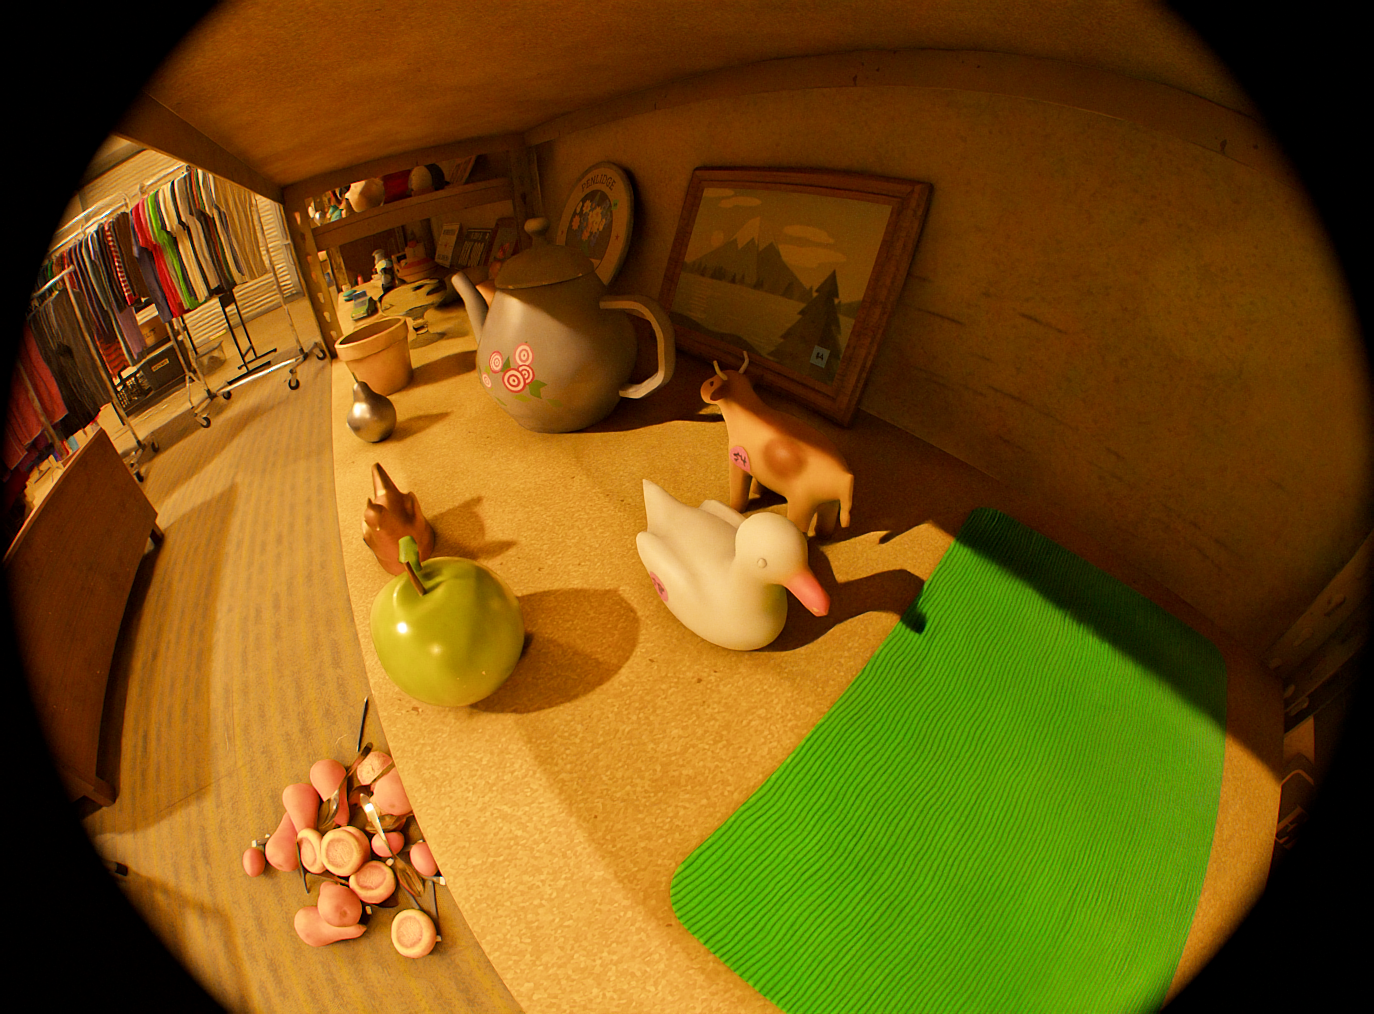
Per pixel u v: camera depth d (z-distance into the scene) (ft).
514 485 1.104
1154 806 0.401
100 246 3.228
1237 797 0.340
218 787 1.550
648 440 1.241
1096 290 0.756
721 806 0.545
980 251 0.952
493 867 0.462
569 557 0.914
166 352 7.442
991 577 0.820
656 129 1.576
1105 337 0.788
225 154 0.551
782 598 0.686
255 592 2.819
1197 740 0.453
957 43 0.553
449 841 0.481
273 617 2.645
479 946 1.296
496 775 0.569
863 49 0.734
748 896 0.439
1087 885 0.351
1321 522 0.402
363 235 1.924
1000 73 0.560
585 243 2.127
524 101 1.276
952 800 0.506
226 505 3.765
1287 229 0.289
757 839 0.498
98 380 3.376
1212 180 0.392
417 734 0.606
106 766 1.239
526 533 0.970
